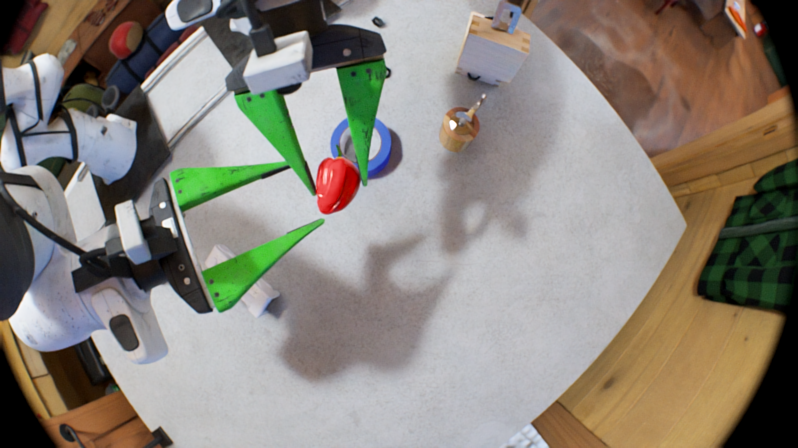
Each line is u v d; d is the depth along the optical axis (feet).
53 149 1.254
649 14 5.063
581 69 4.791
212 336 1.958
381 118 2.163
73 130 1.378
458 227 2.046
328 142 2.146
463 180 2.090
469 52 1.668
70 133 1.355
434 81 2.199
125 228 0.542
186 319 1.977
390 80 2.206
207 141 2.175
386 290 1.996
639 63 4.829
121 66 4.184
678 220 2.001
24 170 0.449
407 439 1.826
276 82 0.535
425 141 2.133
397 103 2.178
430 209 2.066
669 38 4.963
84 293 0.546
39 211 0.451
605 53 4.852
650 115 4.653
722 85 4.793
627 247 1.988
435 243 2.034
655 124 4.625
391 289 1.997
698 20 5.130
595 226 2.021
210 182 0.894
